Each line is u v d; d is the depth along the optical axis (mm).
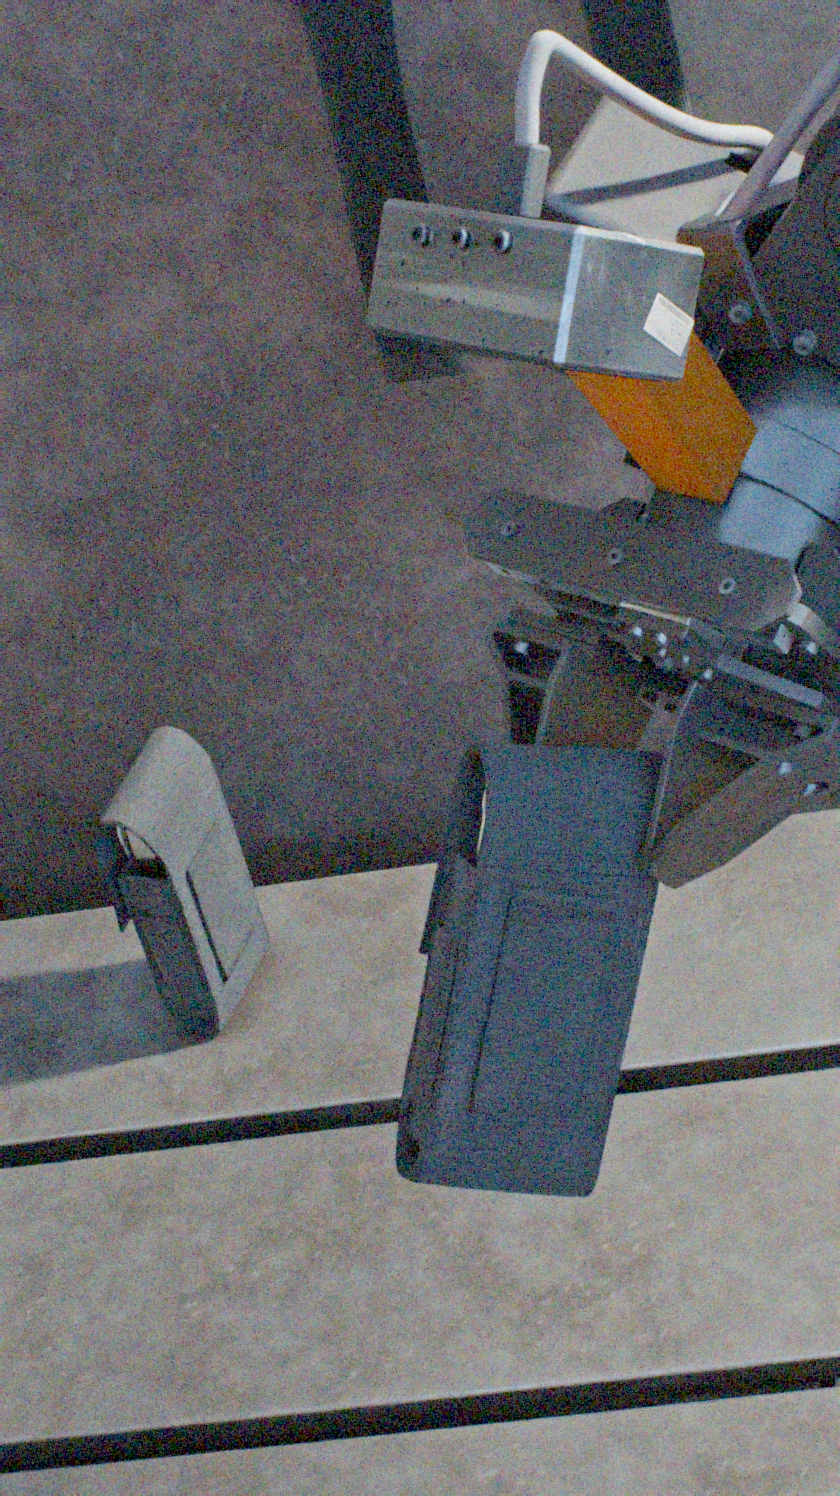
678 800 693
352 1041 1064
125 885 1033
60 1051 1092
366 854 1212
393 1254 978
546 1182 711
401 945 1100
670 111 682
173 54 960
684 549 678
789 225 657
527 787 687
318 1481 910
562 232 606
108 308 1029
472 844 713
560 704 718
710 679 687
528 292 613
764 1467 880
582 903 692
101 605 1123
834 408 702
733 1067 1024
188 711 1159
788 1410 895
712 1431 894
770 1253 945
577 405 1054
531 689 737
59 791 1190
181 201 999
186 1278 989
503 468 1074
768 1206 961
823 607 686
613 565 687
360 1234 988
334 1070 1054
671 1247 956
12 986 1127
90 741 1171
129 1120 1055
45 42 958
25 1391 964
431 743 1169
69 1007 1110
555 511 709
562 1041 700
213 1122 1049
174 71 965
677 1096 1009
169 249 1012
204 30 954
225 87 968
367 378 1048
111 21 952
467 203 997
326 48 906
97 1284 995
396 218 643
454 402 1055
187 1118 1050
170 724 1164
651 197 698
